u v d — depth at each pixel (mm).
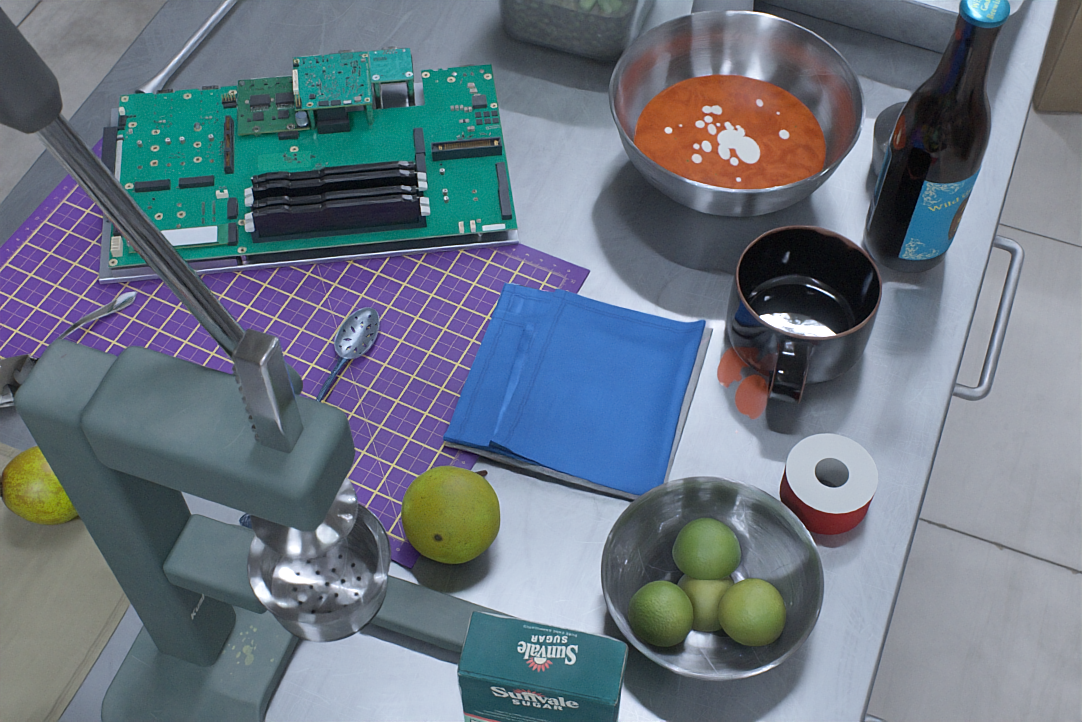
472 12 1308
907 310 1108
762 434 1041
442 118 1198
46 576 972
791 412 1053
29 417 666
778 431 1043
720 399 1059
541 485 1016
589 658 754
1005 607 1912
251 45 1281
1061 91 2401
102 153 1165
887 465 1026
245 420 642
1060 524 1985
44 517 962
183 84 1252
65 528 994
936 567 1946
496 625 765
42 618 954
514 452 1009
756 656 924
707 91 1206
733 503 974
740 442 1037
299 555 680
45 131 562
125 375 656
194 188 1147
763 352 1040
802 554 946
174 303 1107
